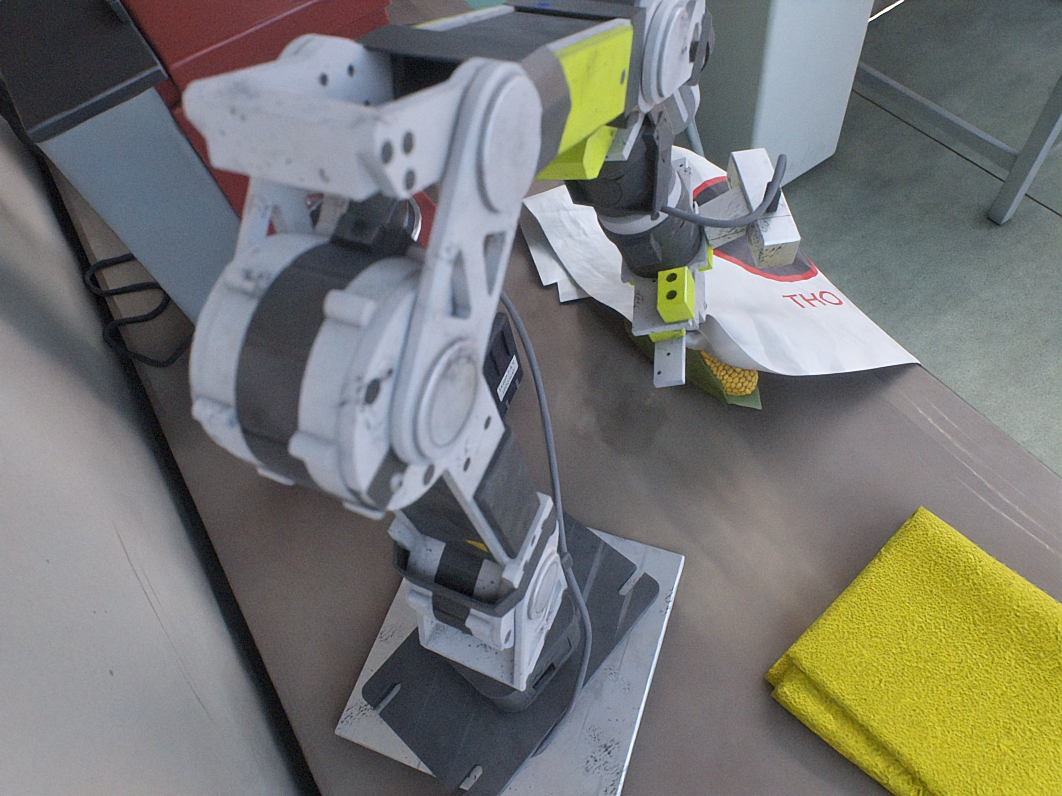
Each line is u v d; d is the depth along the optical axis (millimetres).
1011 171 1714
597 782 517
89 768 358
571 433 680
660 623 566
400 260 241
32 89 506
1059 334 1652
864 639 532
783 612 572
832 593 574
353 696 572
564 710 535
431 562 423
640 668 552
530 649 479
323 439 220
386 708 554
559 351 728
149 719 437
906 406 644
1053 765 480
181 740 457
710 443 654
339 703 586
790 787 512
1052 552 565
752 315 618
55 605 416
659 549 596
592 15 335
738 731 534
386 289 223
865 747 503
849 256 1846
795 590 579
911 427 634
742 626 571
